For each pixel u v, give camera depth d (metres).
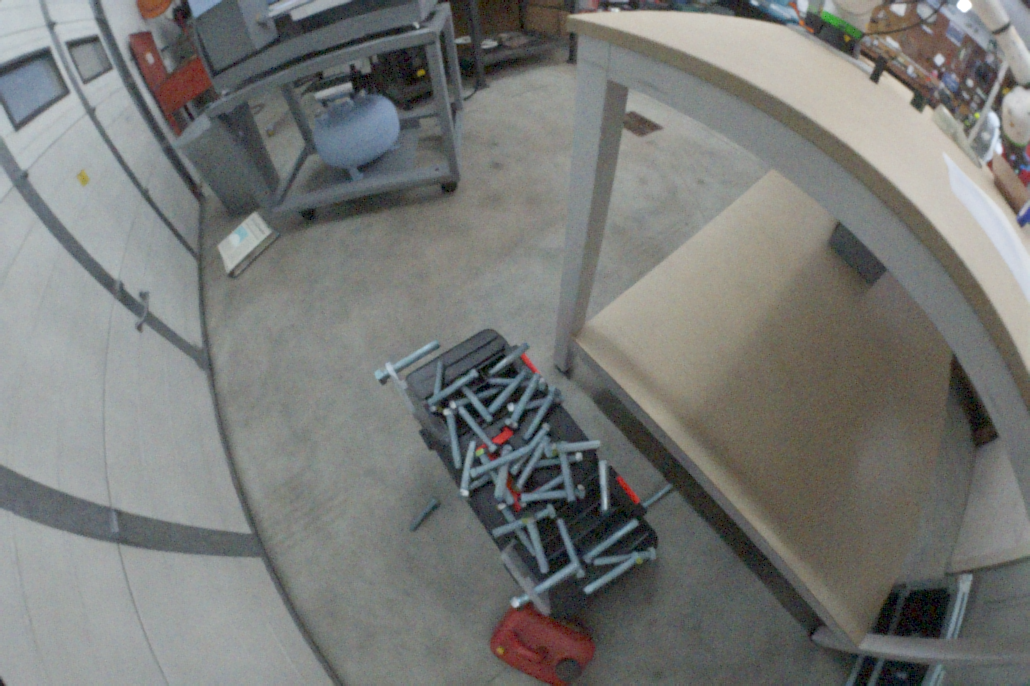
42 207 0.270
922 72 1.798
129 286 0.699
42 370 0.250
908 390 0.686
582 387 1.019
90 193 0.515
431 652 0.671
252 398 1.027
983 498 0.479
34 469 0.157
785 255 0.947
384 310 1.176
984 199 0.185
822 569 0.509
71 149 0.381
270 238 1.387
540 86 2.023
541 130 1.704
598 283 1.194
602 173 0.454
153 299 0.835
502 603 0.742
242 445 0.944
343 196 1.288
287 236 1.412
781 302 0.859
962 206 0.153
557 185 1.458
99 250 0.555
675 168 1.528
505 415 0.676
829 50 0.465
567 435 0.648
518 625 0.601
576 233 0.569
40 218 0.266
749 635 0.623
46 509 0.151
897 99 0.358
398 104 2.006
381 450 0.945
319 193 1.292
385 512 0.860
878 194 0.161
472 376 0.686
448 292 1.199
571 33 2.059
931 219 0.129
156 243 0.964
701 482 0.693
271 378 1.063
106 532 0.278
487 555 0.805
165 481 0.546
